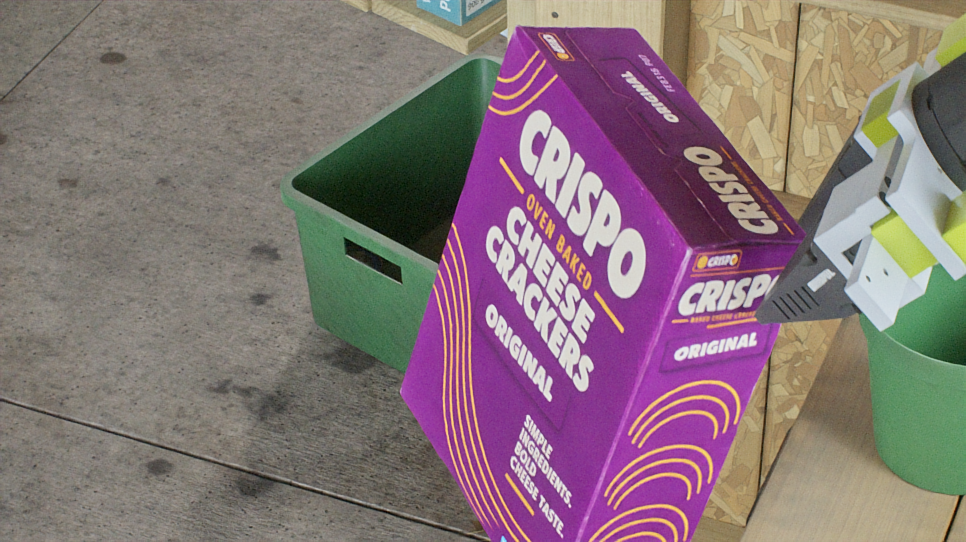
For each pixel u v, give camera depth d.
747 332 0.933
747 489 2.454
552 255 0.975
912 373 1.310
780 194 2.199
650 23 2.043
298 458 2.650
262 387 2.747
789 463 1.400
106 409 2.720
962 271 0.833
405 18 2.369
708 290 0.906
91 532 2.561
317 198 2.769
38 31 3.366
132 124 3.177
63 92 3.240
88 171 3.092
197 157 3.115
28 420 2.706
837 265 0.854
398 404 2.721
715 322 0.920
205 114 3.194
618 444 0.946
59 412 2.717
